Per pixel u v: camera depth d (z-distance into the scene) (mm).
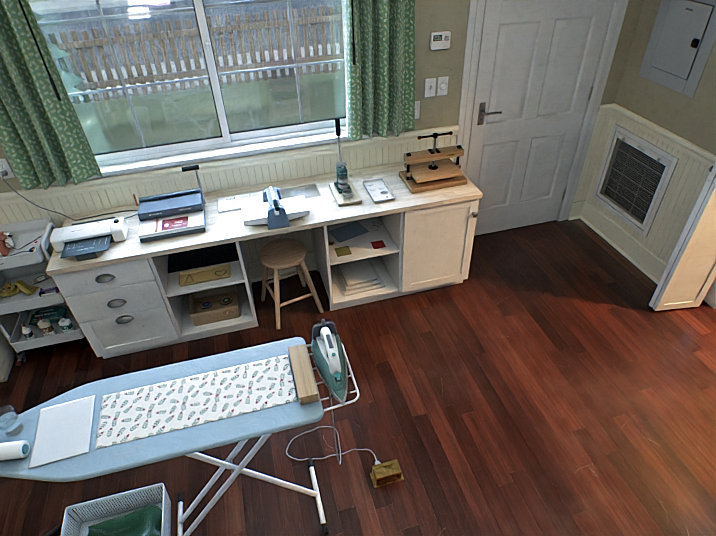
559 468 2288
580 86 3225
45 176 2534
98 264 2432
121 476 2323
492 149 3351
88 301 2572
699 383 2639
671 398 2571
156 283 2621
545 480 2245
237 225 2642
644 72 3073
